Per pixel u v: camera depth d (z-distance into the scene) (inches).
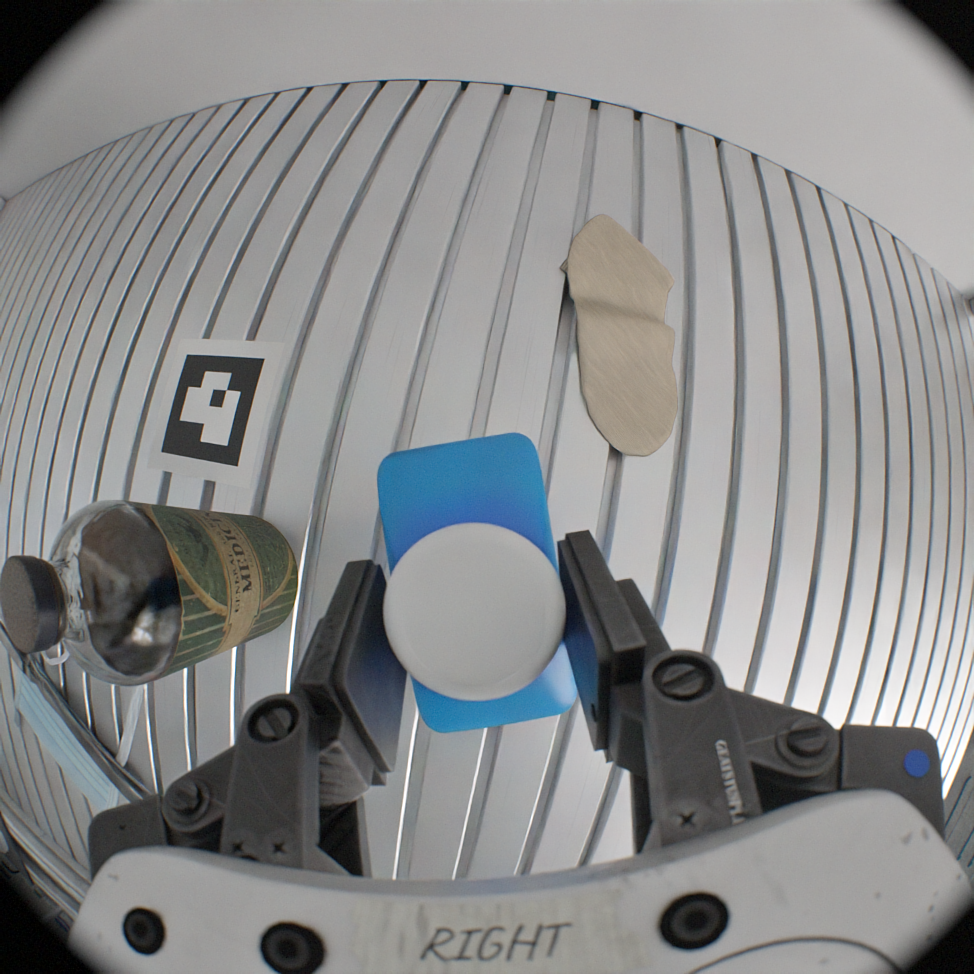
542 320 10.40
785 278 10.95
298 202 10.62
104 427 9.72
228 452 9.79
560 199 10.85
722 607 9.88
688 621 9.79
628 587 3.40
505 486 4.28
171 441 9.75
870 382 10.75
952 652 9.93
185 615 5.06
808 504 10.21
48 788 7.95
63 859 6.77
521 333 10.35
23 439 9.49
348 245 10.48
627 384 10.20
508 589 2.96
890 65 4.28
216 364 10.01
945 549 10.32
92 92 6.97
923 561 10.22
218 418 9.87
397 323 10.27
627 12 7.16
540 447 10.56
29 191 10.94
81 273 10.23
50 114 6.51
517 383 10.21
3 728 7.96
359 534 9.73
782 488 10.47
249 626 7.28
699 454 10.21
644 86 10.27
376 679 3.06
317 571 9.61
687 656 2.35
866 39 3.94
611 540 9.94
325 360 10.12
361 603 3.18
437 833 8.99
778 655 9.76
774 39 6.10
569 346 10.42
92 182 10.78
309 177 10.74
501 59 10.21
